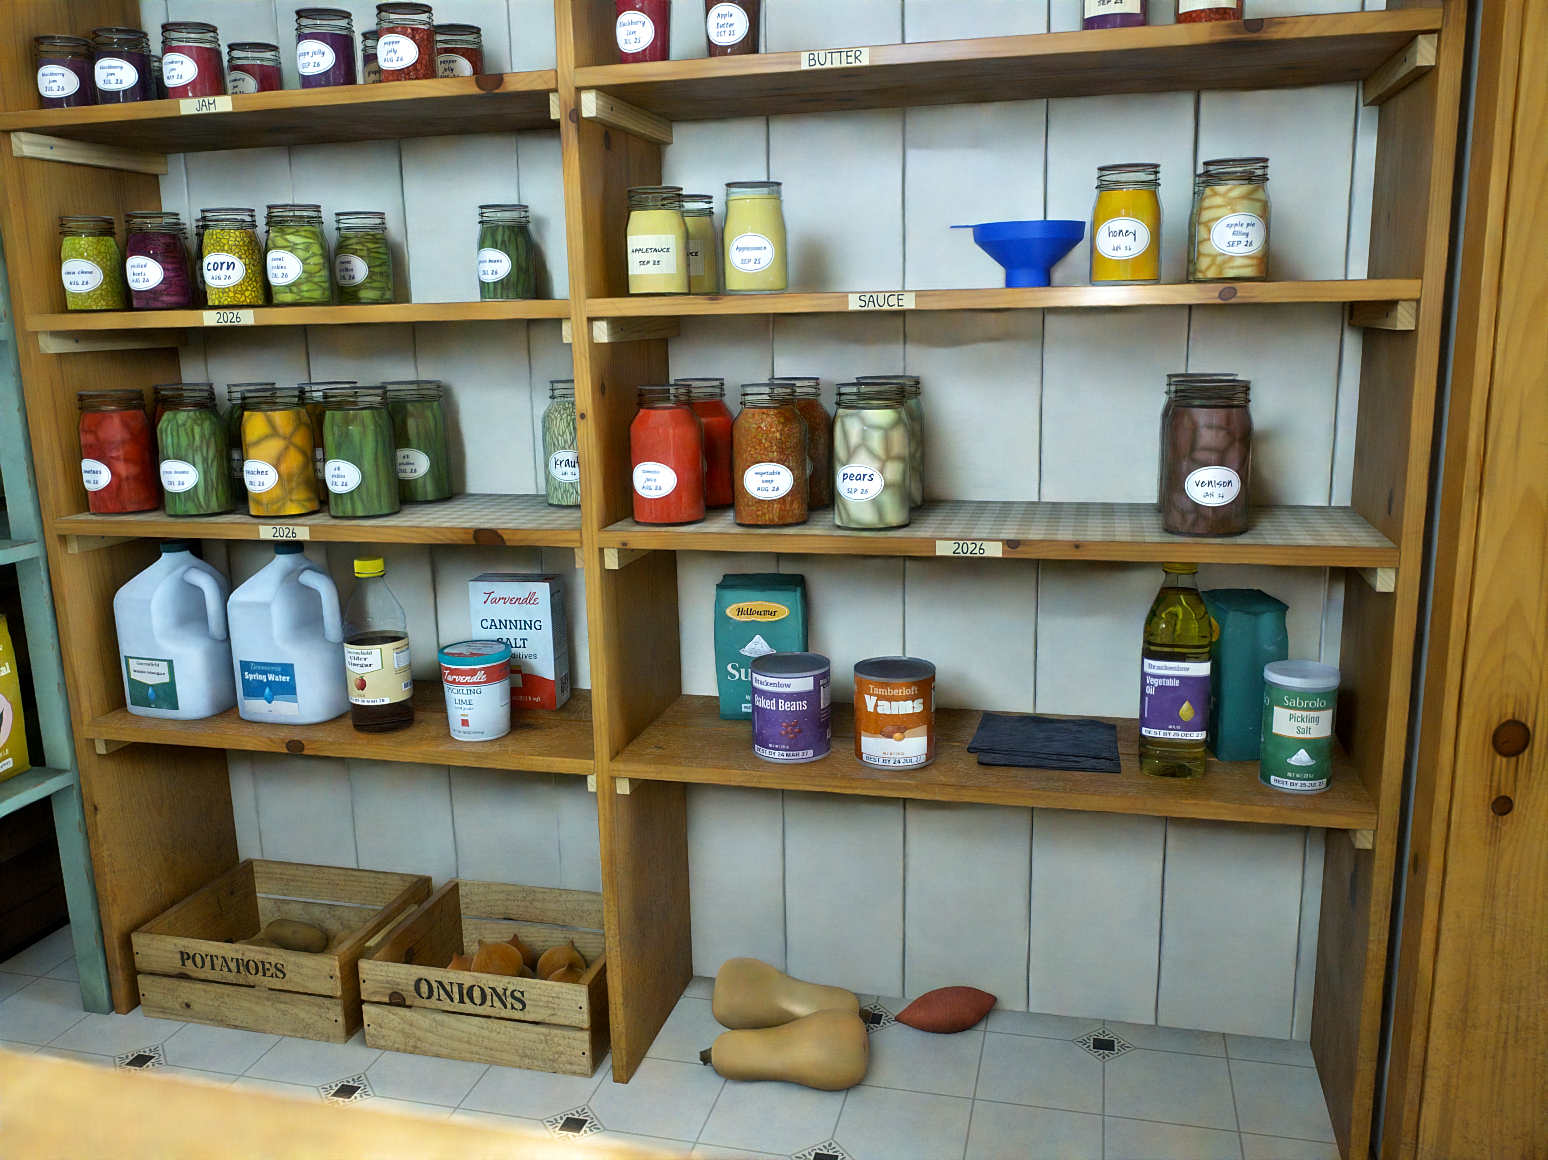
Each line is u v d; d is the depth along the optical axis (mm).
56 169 1763
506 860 2066
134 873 1951
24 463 1764
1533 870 1276
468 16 1787
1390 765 1405
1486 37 1186
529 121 1715
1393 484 1399
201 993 1897
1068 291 1380
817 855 1928
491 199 1836
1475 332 1197
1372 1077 1484
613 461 1622
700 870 1982
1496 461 1206
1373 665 1471
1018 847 1847
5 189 1686
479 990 1771
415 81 1511
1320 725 1459
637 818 1749
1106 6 1344
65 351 1767
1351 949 1538
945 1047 1815
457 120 1690
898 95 1574
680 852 1939
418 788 2078
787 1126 1647
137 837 1956
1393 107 1451
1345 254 1579
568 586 1935
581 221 1502
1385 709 1403
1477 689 1253
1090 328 1671
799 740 1610
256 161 1914
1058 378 1694
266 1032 1884
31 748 1953
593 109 1486
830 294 1444
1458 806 1281
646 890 1794
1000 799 1520
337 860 2148
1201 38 1296
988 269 1687
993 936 1885
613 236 1598
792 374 1782
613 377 1613
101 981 1932
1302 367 1618
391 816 2103
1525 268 1166
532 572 1945
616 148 1598
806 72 1407
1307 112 1555
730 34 1451
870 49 1377
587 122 1507
